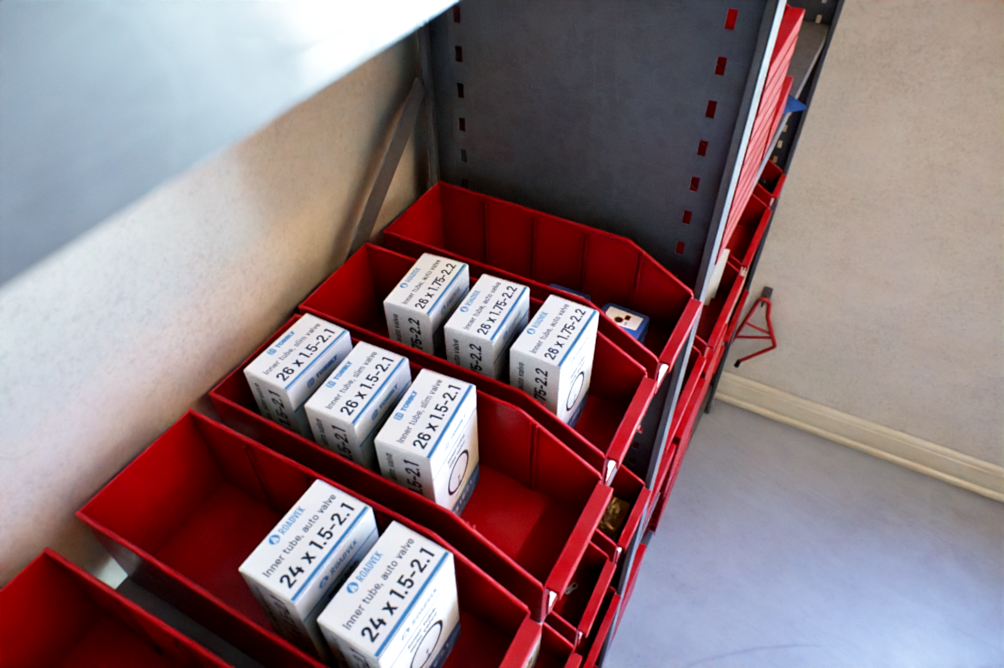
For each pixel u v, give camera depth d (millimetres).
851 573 1763
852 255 1682
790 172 1624
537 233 742
